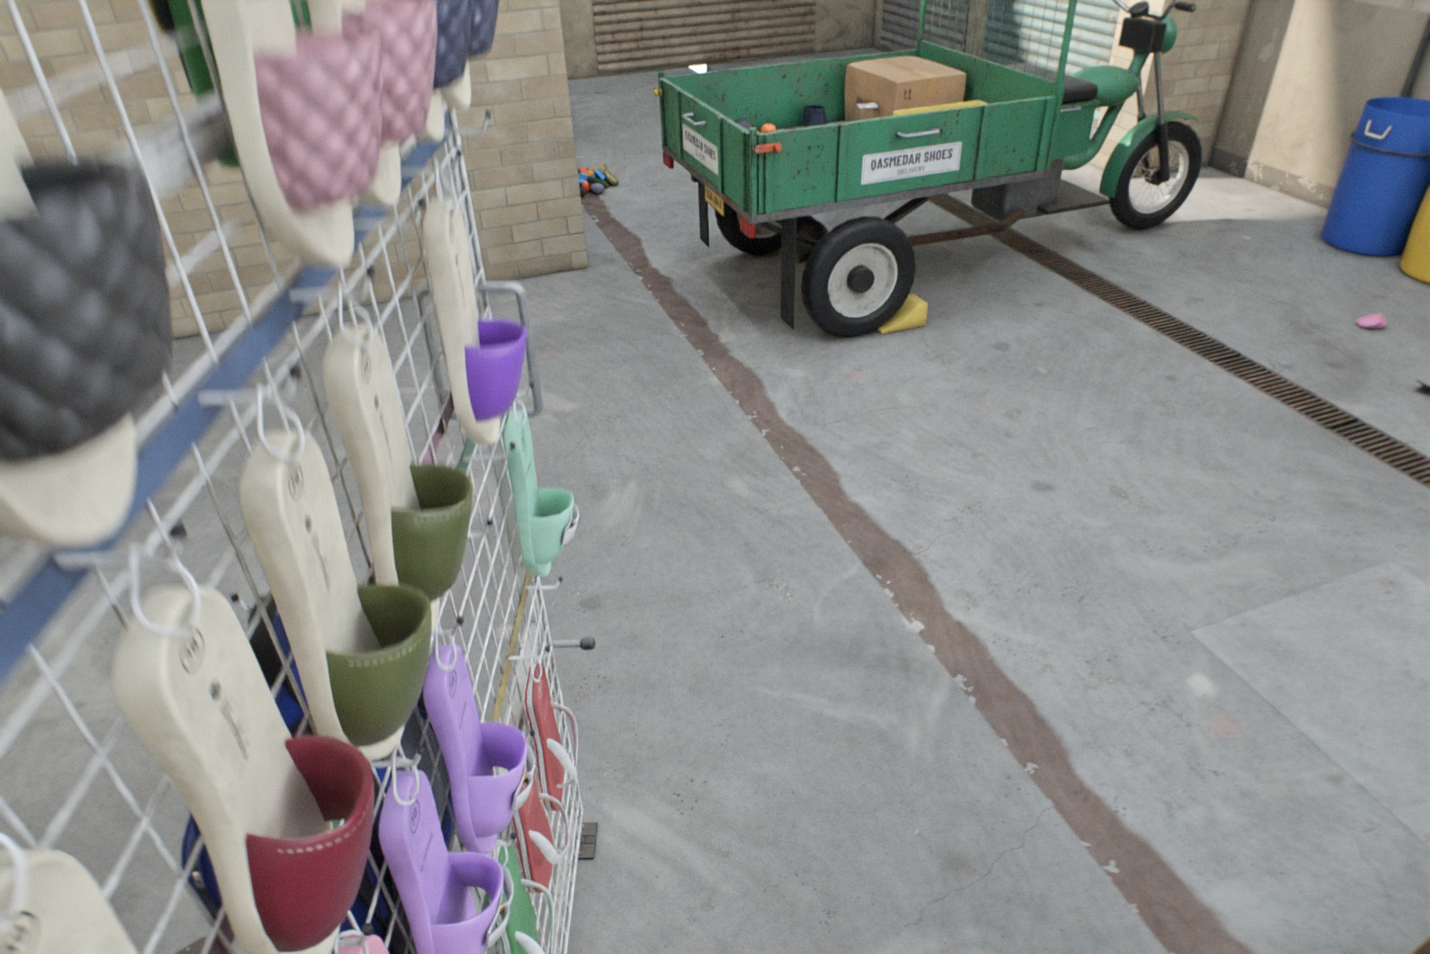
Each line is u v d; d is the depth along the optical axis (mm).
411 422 3147
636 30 7516
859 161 3154
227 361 510
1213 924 1634
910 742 1988
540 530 1161
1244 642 2193
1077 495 2697
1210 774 1894
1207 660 2153
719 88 3833
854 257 3409
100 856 1808
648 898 1712
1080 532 2557
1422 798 1824
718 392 3253
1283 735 1968
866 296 3524
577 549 2561
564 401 3233
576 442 3012
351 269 3853
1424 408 3035
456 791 840
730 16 7722
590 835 1819
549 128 3832
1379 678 2086
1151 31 3771
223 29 464
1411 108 4022
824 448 2941
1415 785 1850
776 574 2451
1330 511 2599
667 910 1692
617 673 2178
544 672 1223
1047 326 3605
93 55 3142
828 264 3330
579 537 2605
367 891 768
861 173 3182
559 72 3727
